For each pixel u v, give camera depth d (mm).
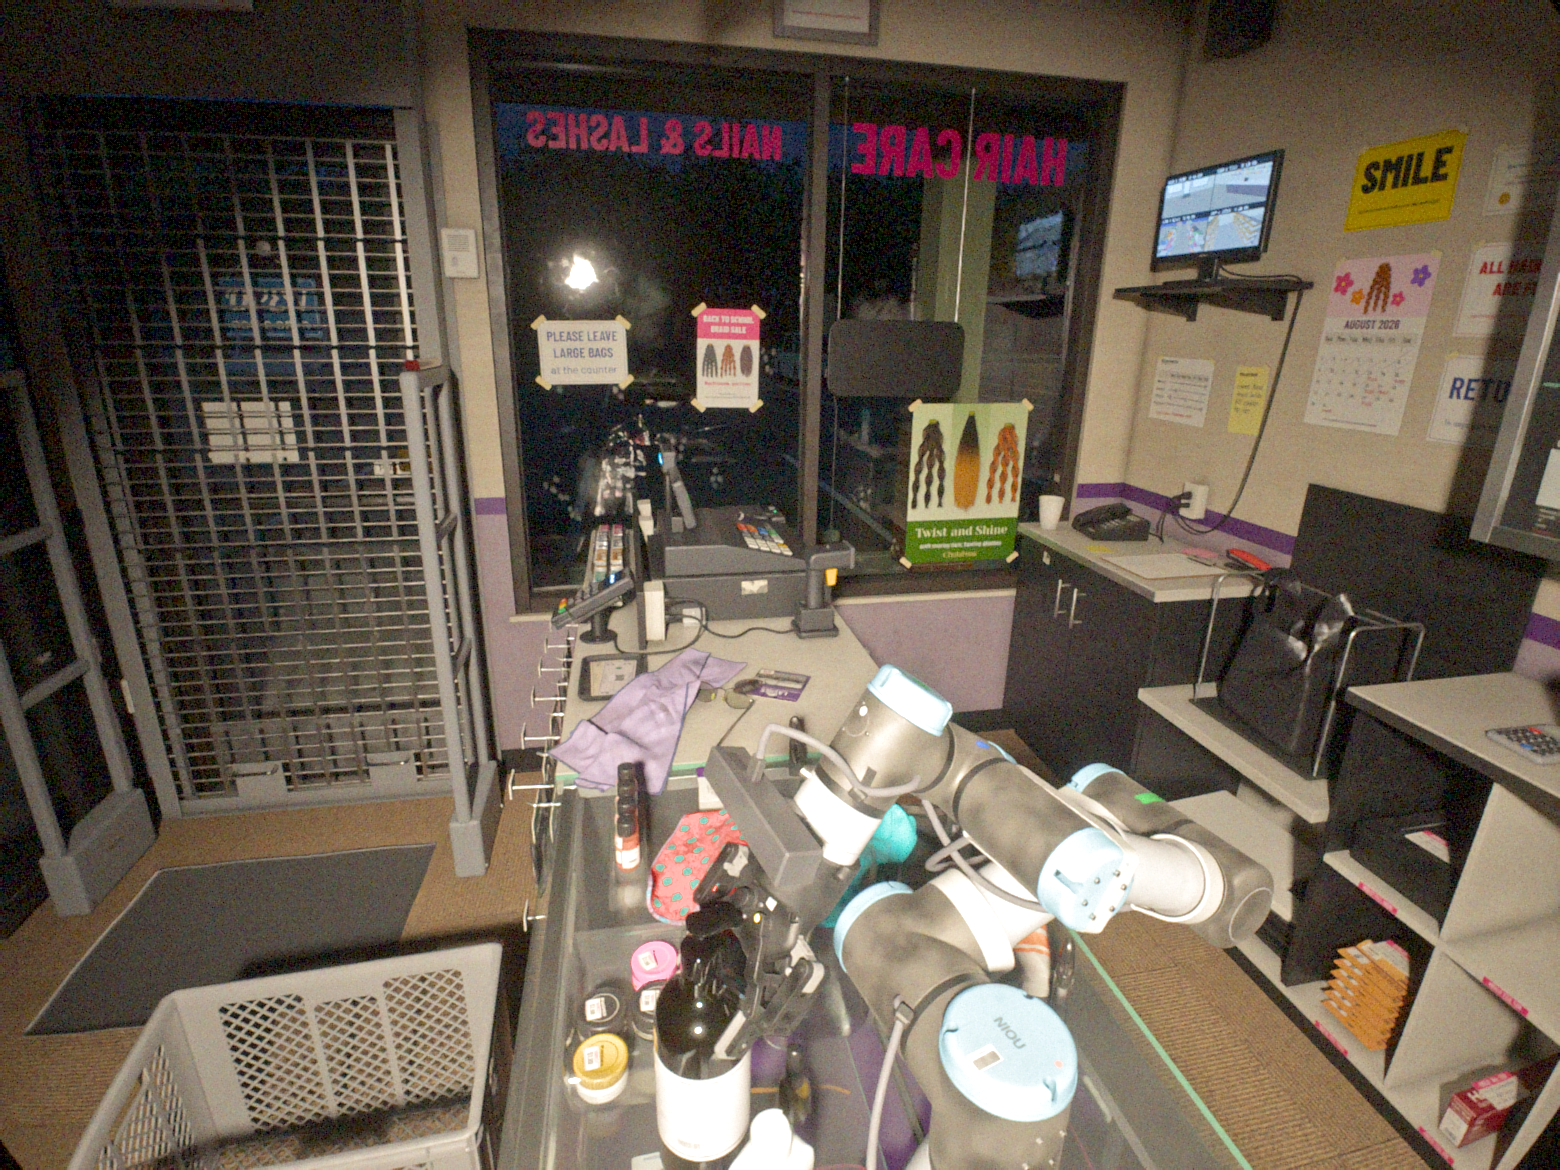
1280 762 1786
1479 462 1649
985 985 538
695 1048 536
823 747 513
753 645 1633
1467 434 1670
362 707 2670
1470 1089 1379
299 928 2013
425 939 1995
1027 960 790
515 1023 1757
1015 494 2916
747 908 567
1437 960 1391
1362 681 1805
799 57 2273
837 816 529
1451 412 1701
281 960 1909
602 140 2298
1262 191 2036
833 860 532
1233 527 2359
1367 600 1914
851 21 2245
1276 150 1988
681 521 1813
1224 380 2369
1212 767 2313
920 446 2784
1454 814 1612
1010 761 568
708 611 1754
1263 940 1868
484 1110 1190
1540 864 1368
